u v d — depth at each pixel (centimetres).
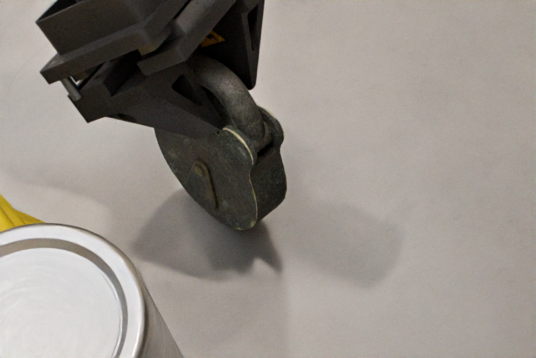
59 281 40.4
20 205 70.9
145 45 58.2
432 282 69.4
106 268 40.2
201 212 71.1
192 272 69.2
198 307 68.2
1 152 72.6
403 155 73.4
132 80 61.0
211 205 69.4
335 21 78.0
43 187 71.5
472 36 77.8
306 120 74.3
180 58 58.3
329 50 76.9
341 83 75.7
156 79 60.3
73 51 60.4
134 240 70.1
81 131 73.4
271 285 69.0
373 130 74.2
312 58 76.5
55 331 39.7
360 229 70.9
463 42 77.5
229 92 62.1
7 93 74.6
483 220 71.5
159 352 40.4
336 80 75.8
